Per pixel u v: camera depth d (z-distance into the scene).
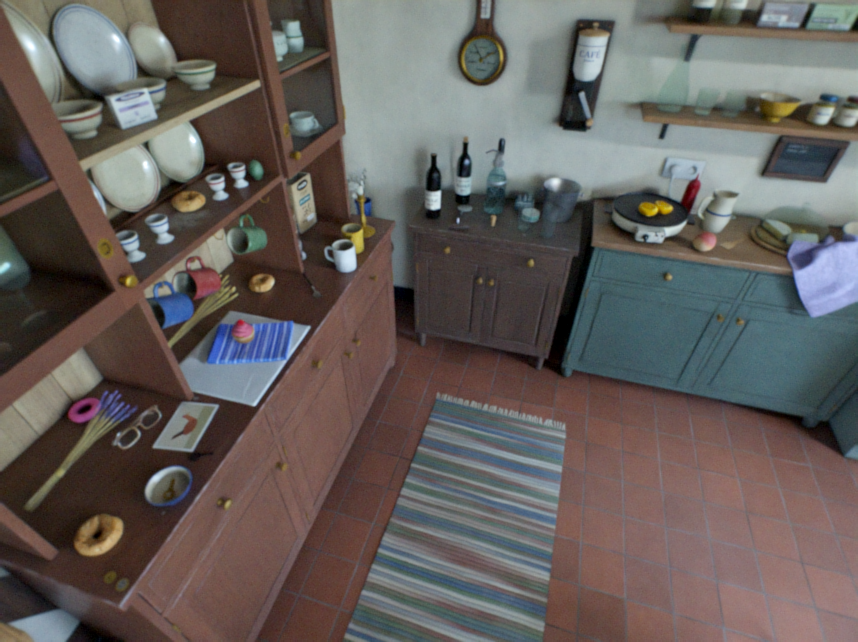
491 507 1.971
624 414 2.349
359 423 2.166
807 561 1.814
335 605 1.693
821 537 1.884
